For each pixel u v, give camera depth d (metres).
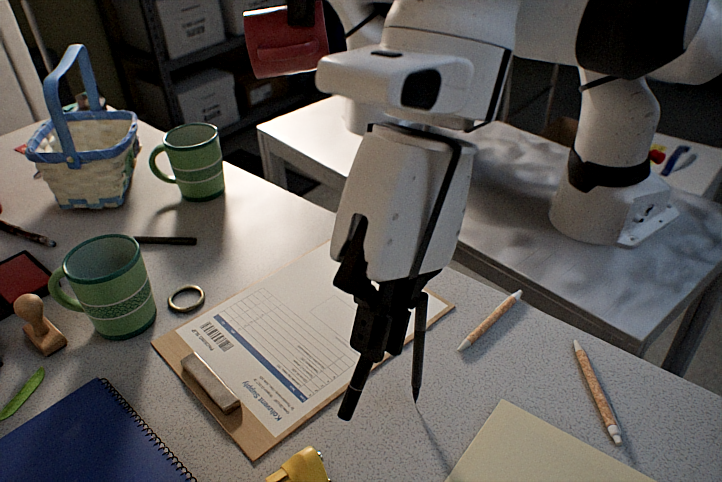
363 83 0.317
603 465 0.540
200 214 0.931
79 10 2.660
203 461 0.573
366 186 0.374
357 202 0.380
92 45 2.768
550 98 2.327
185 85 2.829
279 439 0.586
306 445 0.582
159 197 0.979
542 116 3.146
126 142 0.909
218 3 2.708
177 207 0.951
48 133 0.958
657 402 0.602
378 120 1.273
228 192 0.981
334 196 2.605
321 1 0.684
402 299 0.439
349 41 1.200
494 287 2.066
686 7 0.342
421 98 0.328
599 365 0.644
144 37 2.688
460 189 0.410
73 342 0.715
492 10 0.337
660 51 0.361
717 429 0.573
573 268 0.899
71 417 0.610
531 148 1.212
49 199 0.993
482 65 0.344
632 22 0.346
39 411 0.633
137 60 2.696
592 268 0.897
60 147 0.995
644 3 0.340
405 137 0.365
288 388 0.636
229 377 0.653
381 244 0.372
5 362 0.694
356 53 0.348
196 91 2.799
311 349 0.680
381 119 1.273
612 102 0.830
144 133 1.184
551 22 0.380
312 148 1.262
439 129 1.304
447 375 0.644
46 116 1.683
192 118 2.851
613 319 0.808
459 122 0.367
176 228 0.902
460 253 0.990
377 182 0.368
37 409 0.635
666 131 2.937
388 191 0.365
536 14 0.384
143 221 0.923
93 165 0.885
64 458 0.571
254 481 0.553
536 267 0.905
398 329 0.439
